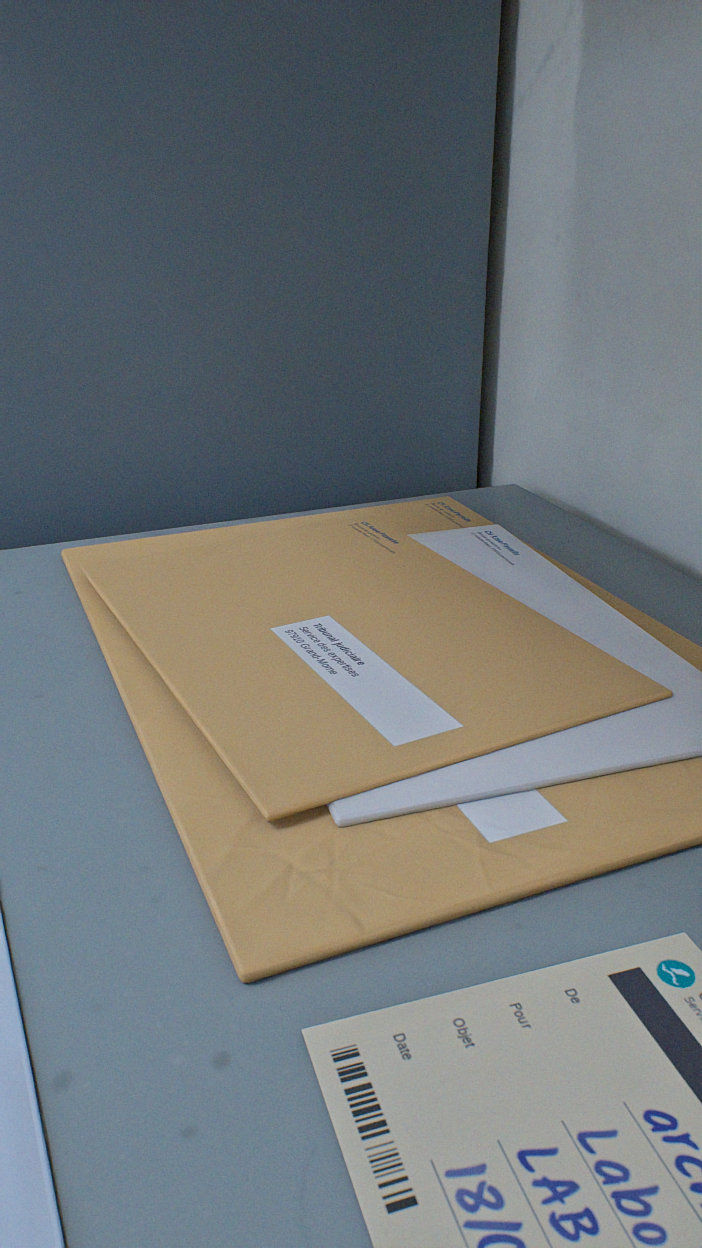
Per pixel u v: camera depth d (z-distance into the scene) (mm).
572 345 575
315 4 531
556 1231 192
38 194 517
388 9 546
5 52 489
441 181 593
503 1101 217
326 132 558
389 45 553
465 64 572
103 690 387
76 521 591
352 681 370
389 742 331
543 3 552
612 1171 203
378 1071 224
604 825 299
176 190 541
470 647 395
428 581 458
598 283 544
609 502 566
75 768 337
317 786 307
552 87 556
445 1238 190
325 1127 212
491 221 637
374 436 642
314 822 301
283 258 576
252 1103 218
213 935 264
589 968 252
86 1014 240
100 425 574
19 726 363
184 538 530
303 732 337
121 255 543
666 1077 223
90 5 494
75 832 305
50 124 507
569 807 308
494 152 621
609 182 522
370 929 259
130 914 272
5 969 251
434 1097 218
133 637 407
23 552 525
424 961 255
